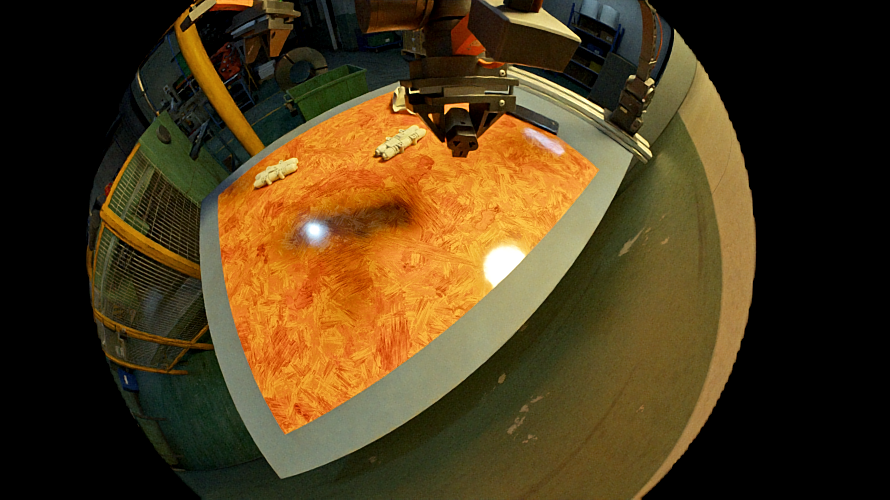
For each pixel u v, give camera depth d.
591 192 0.330
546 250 0.282
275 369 0.218
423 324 0.245
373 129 0.418
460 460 0.148
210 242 0.317
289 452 0.164
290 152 0.409
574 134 0.417
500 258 0.277
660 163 0.291
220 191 0.385
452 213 0.311
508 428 0.156
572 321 0.258
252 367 0.216
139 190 0.363
